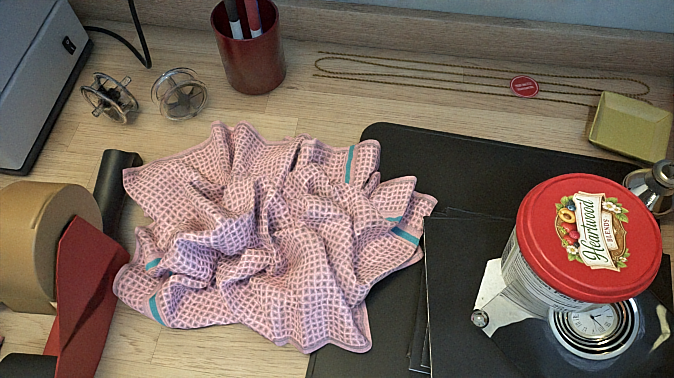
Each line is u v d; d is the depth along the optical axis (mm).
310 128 631
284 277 526
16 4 544
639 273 388
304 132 628
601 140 614
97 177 550
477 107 646
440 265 499
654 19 617
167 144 620
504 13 640
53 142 622
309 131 629
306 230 494
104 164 550
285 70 664
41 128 609
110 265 505
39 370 430
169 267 477
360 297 492
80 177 597
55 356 446
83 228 451
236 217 480
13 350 500
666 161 518
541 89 660
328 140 622
